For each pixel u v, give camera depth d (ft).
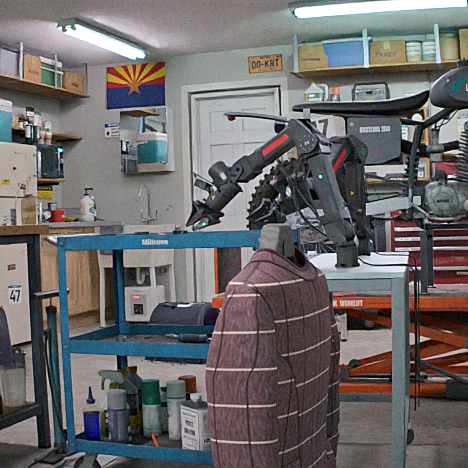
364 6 17.157
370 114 13.488
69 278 21.405
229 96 23.085
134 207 23.948
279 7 18.119
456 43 19.830
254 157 7.973
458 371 14.037
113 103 24.081
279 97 22.592
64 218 22.289
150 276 21.816
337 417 5.860
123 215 24.072
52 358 9.878
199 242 8.182
